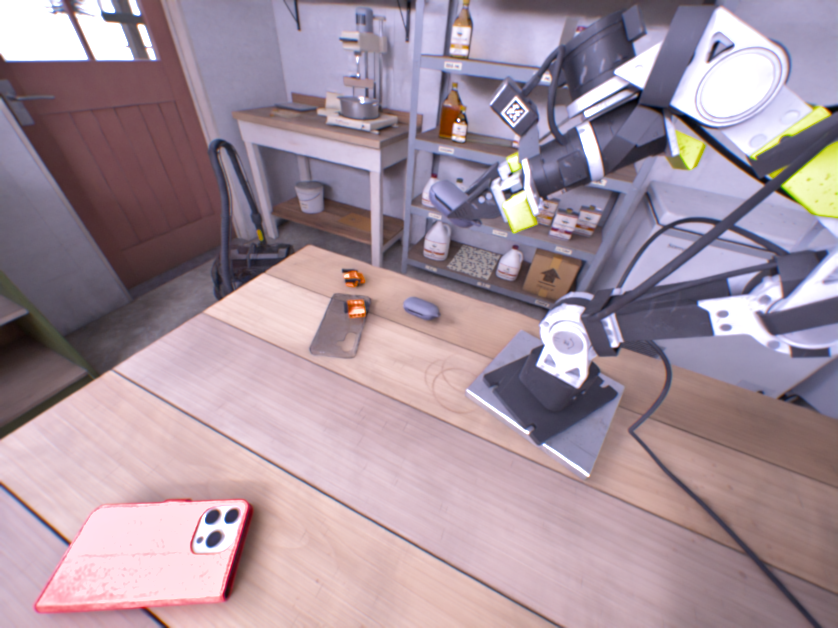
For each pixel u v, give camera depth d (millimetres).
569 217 1696
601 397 484
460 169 2147
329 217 2419
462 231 2411
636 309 338
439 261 2217
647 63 233
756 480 430
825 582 346
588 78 267
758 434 487
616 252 1854
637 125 259
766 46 197
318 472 391
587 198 1933
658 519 382
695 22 208
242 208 2330
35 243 1408
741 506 402
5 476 357
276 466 393
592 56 259
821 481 437
